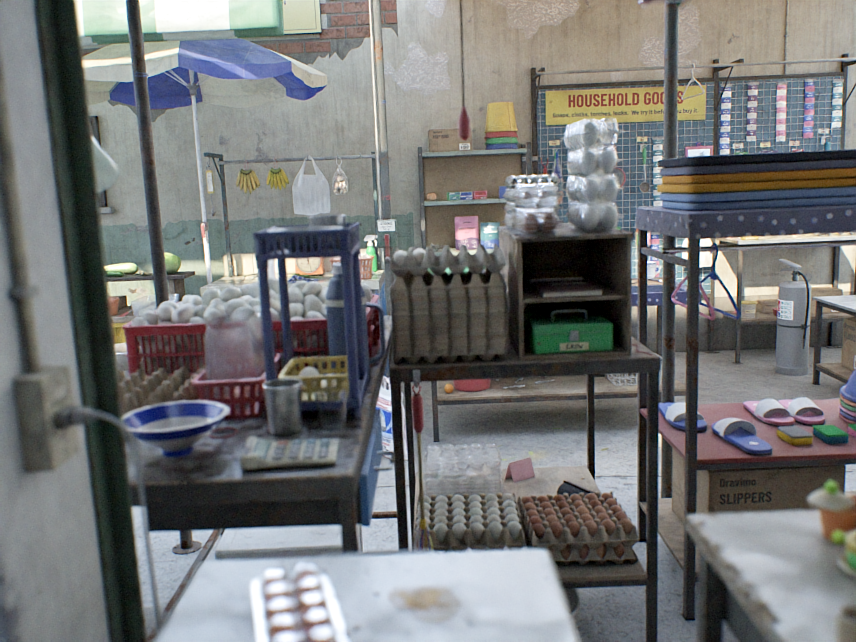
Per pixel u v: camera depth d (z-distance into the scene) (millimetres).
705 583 1029
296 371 1806
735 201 2359
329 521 1457
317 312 2009
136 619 1225
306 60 5810
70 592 1066
